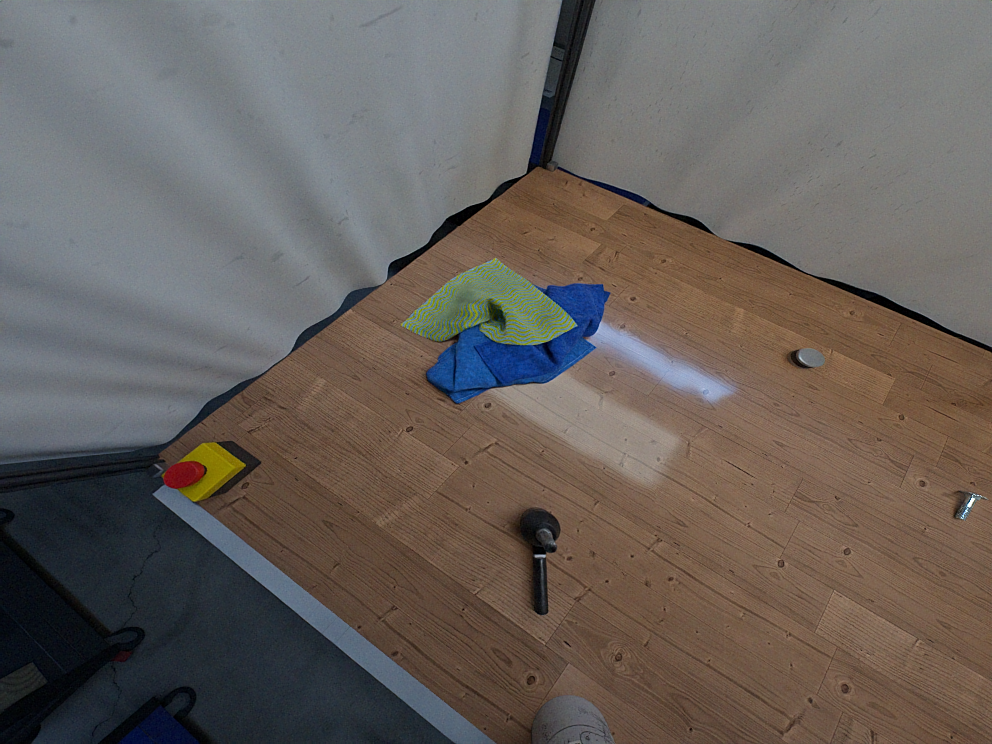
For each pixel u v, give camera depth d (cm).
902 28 33.0
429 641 38.9
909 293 56.1
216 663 104.8
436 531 43.3
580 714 34.9
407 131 39.3
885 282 56.4
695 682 38.0
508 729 36.1
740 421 49.8
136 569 113.9
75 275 24.7
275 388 50.2
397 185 44.9
